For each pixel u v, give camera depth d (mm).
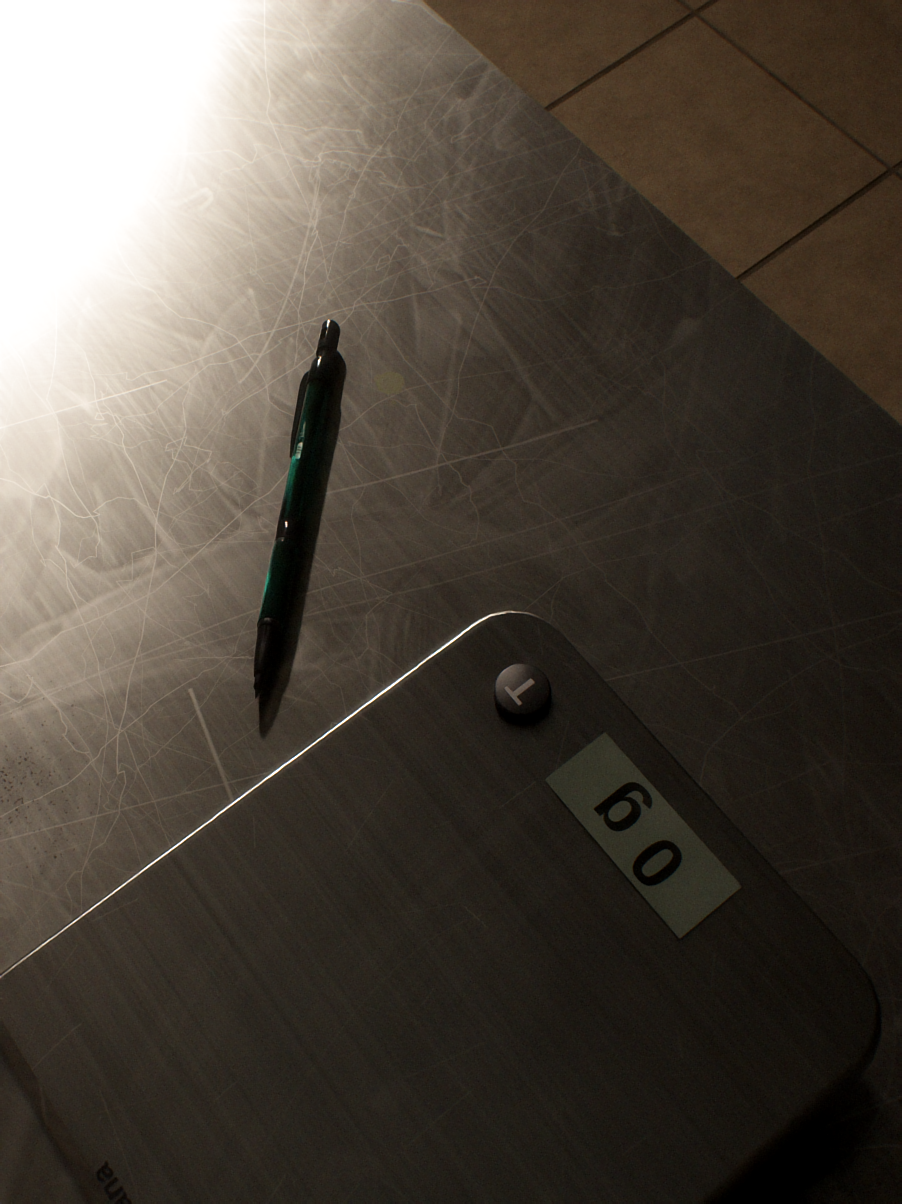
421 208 868
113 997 647
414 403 806
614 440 786
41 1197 231
